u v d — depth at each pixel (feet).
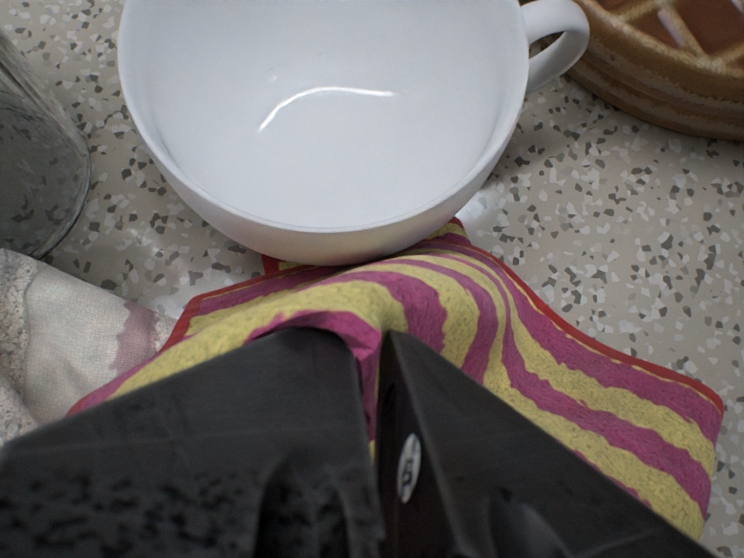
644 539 0.209
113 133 0.710
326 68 0.710
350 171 0.688
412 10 0.651
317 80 0.711
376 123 0.705
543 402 0.541
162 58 0.573
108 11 0.752
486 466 0.224
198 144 0.628
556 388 0.567
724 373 0.673
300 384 0.242
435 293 0.375
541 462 0.239
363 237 0.478
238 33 0.655
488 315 0.451
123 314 0.577
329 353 0.279
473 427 0.251
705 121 0.705
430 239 0.652
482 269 0.533
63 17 0.746
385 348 0.330
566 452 0.254
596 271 0.696
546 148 0.734
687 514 0.470
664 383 0.589
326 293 0.311
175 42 0.590
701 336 0.683
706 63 0.625
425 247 0.600
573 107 0.750
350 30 0.689
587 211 0.715
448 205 0.490
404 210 0.649
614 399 0.564
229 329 0.306
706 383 0.669
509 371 0.548
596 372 0.598
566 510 0.212
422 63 0.677
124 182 0.695
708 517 0.633
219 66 0.655
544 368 0.587
